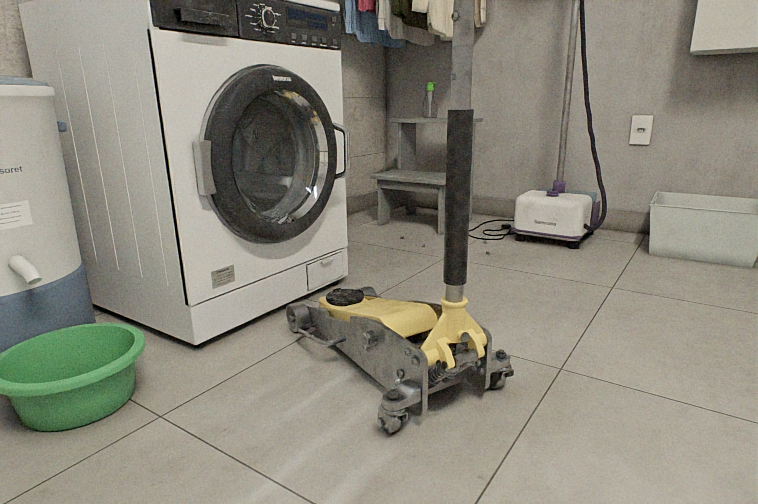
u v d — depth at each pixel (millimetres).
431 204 2785
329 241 1551
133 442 888
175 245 1131
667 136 2078
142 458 848
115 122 1141
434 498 755
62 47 1190
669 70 2017
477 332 947
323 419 946
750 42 1686
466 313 918
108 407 955
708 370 1099
